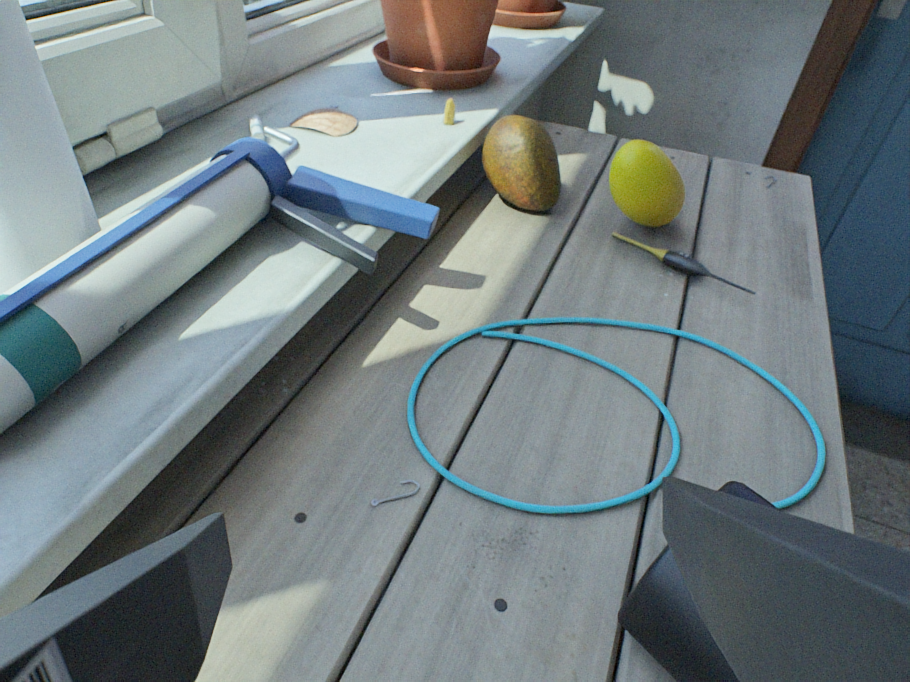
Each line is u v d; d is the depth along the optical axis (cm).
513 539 32.0
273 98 61.7
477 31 64.4
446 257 52.6
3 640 5.9
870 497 141.4
